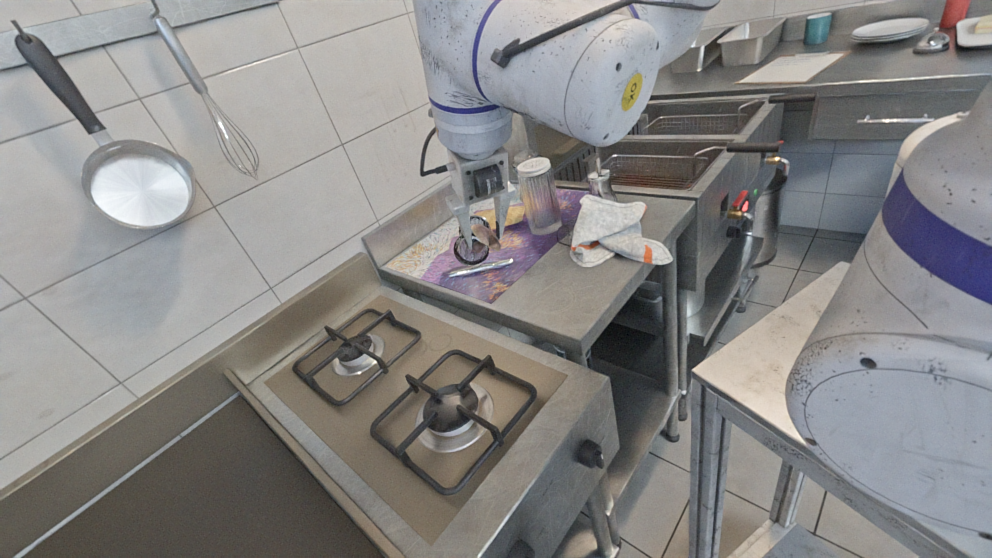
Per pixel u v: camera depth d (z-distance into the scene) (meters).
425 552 0.536
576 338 0.714
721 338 1.773
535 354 0.763
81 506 0.744
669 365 1.257
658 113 1.607
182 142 0.759
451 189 1.210
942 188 0.214
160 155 0.711
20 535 0.694
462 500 0.577
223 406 0.912
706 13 0.407
